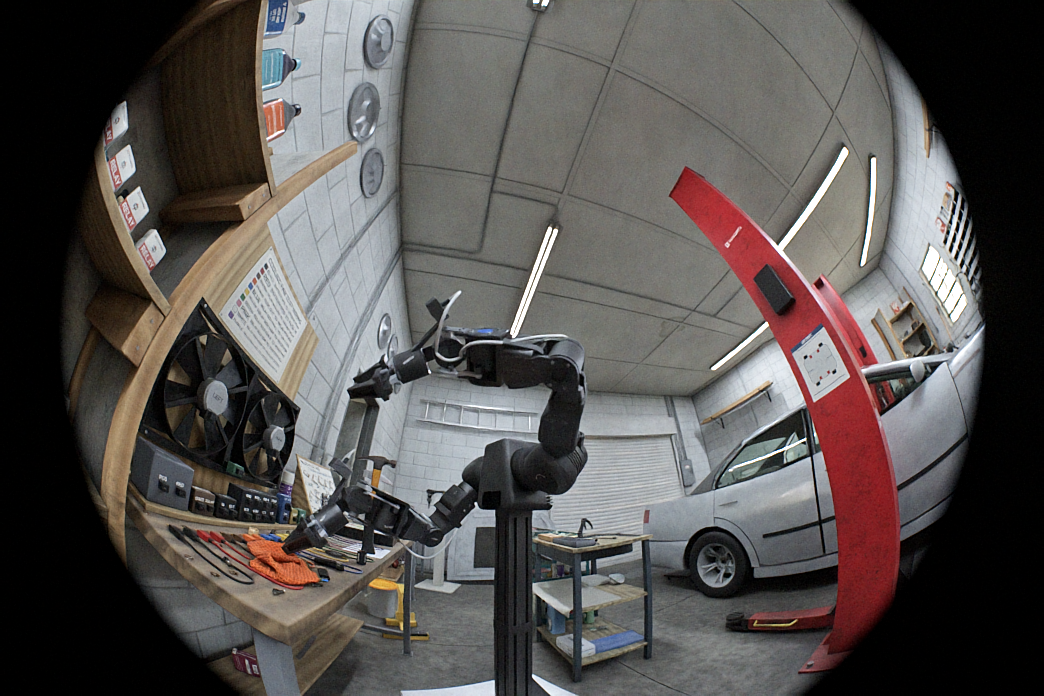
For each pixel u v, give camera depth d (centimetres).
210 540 13.7
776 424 142.8
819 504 71.9
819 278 226.2
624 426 476.2
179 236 25.5
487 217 240.1
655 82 134.7
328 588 23.1
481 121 169.6
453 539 296.9
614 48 118.4
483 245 265.4
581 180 209.6
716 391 515.4
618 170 199.6
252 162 28.2
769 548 91.4
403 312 321.8
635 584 204.8
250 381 54.8
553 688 27.9
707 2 64.7
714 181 193.5
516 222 244.8
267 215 35.4
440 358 43.8
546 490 44.4
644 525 236.7
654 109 152.9
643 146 179.7
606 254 272.5
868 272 228.6
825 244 216.5
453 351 46.2
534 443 60.1
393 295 266.9
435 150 186.3
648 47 112.7
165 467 13.2
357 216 147.1
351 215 139.1
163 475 12.1
